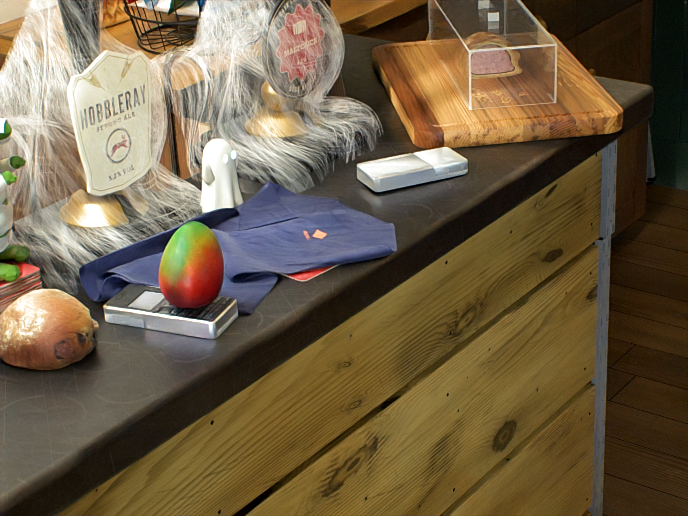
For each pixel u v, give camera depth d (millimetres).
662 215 4542
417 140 2059
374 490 1949
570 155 2077
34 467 1382
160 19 2724
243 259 1729
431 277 1945
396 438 1966
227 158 1870
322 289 1685
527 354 2220
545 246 2187
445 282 1977
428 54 2350
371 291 1743
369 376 1876
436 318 1978
